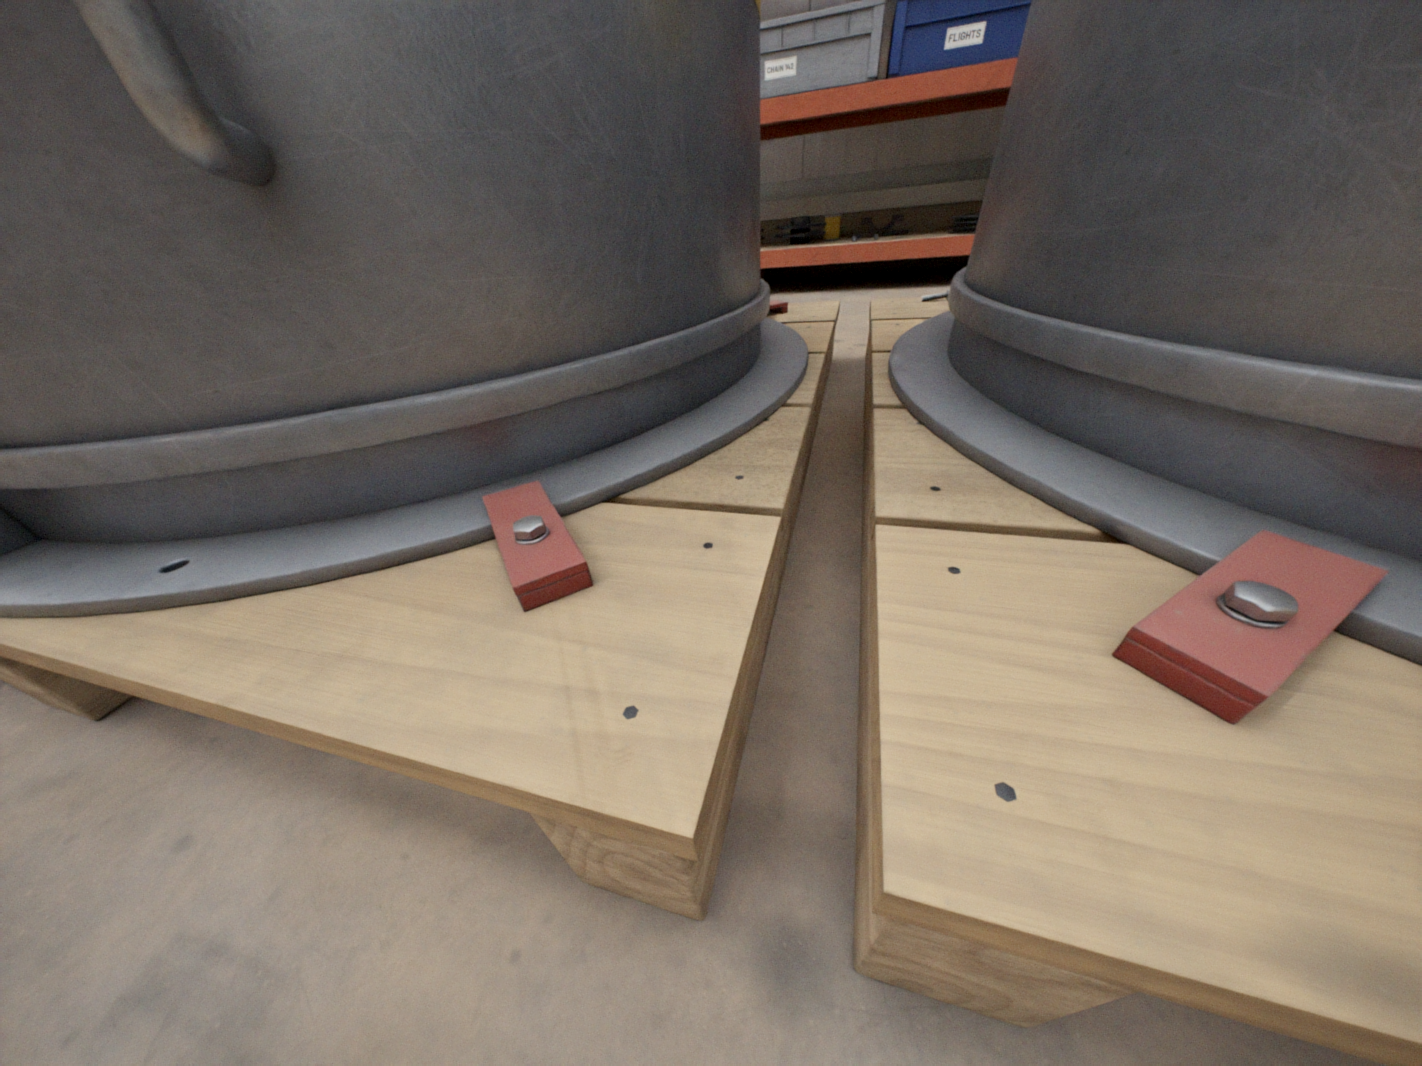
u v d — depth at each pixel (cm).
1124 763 15.5
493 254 27.3
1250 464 23.7
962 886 13.1
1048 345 31.3
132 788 30.0
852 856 23.6
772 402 43.7
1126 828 13.9
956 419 36.8
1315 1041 11.6
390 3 20.7
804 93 140.5
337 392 27.4
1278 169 20.3
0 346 23.2
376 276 25.2
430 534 29.0
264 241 22.8
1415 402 18.2
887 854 13.9
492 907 23.1
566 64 25.5
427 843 25.8
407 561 28.5
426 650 22.4
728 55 34.6
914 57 132.5
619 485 33.1
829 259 165.2
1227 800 14.3
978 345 41.4
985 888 13.0
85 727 34.4
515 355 30.6
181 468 26.8
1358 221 18.7
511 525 27.9
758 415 41.8
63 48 18.0
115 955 22.7
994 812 14.6
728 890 22.9
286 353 25.6
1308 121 19.2
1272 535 21.5
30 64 18.0
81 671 24.3
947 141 182.8
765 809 25.8
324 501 30.7
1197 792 14.6
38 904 24.9
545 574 23.6
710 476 34.9
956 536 26.4
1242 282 22.2
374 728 19.0
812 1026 18.8
